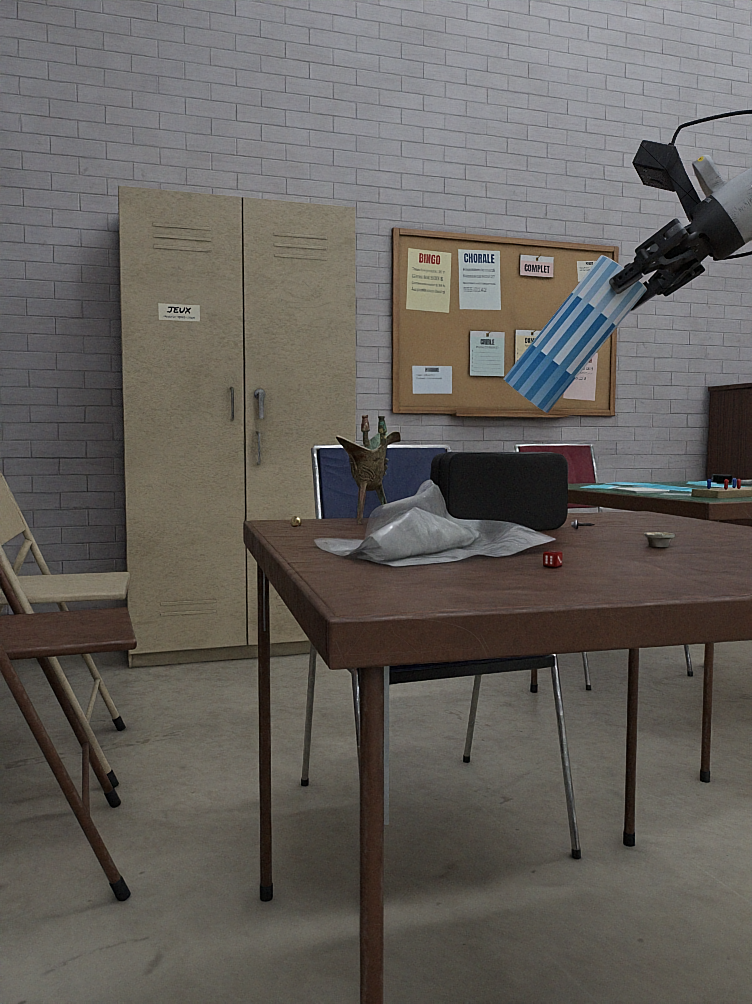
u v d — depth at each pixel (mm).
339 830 1775
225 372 3047
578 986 1267
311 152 3535
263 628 1462
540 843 1718
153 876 1586
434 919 1445
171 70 3337
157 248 2941
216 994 1248
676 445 4215
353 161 3594
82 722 1959
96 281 3309
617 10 3932
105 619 1697
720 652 3277
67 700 1836
